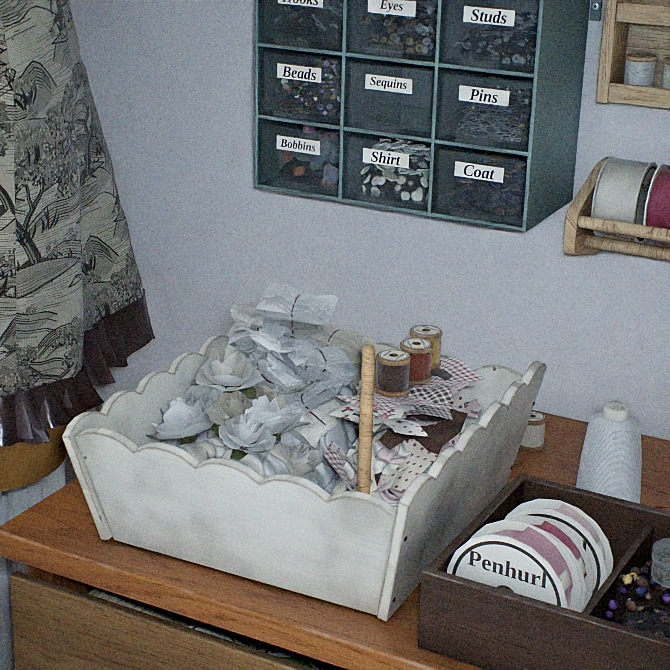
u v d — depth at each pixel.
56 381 1.434
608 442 1.246
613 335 1.474
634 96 1.334
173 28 1.616
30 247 1.325
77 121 1.442
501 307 1.526
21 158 1.266
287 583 1.154
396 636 1.102
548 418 1.500
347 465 1.224
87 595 1.230
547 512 1.092
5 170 1.264
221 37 1.589
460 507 1.205
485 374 1.331
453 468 1.130
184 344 1.749
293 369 1.285
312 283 1.632
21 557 1.239
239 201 1.645
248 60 1.582
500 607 1.038
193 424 1.218
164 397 1.299
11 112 1.235
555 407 1.532
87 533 1.243
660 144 1.389
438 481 1.101
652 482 1.365
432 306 1.566
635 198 1.325
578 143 1.429
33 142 1.270
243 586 1.166
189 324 1.736
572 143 1.413
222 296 1.699
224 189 1.650
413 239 1.552
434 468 1.097
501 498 1.177
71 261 1.378
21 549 1.236
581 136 1.425
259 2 1.401
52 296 1.375
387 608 1.109
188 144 1.655
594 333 1.484
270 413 1.191
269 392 1.234
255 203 1.636
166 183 1.687
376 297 1.597
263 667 1.149
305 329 1.318
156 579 1.174
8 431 1.401
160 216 1.706
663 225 1.319
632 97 1.335
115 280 1.530
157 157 1.682
